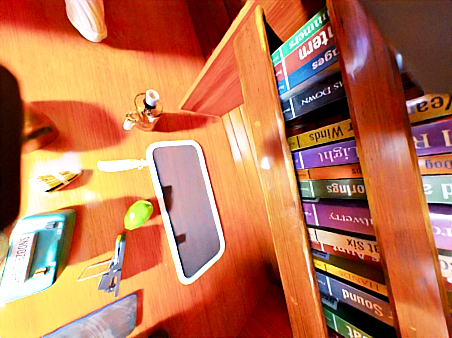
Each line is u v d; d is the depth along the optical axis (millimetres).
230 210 475
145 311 274
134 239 278
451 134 99
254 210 528
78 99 251
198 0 443
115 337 234
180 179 361
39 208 205
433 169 117
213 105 409
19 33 215
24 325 183
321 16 158
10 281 146
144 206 264
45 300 197
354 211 152
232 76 295
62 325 204
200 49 488
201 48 495
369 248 148
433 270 99
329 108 188
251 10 175
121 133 289
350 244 160
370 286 152
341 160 150
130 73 318
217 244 412
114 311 238
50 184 199
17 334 179
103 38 274
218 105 416
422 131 108
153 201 312
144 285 279
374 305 152
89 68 268
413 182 100
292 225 173
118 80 299
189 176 380
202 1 436
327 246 196
